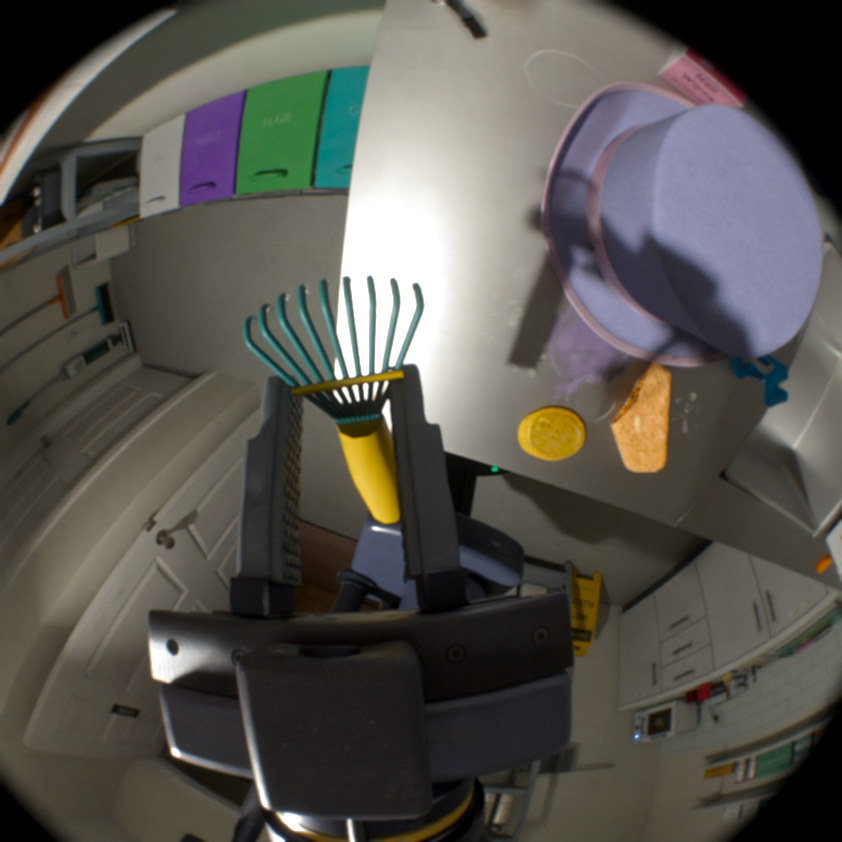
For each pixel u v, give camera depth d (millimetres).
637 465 286
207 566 1337
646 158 73
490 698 57
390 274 263
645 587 1735
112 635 726
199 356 1583
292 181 450
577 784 969
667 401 231
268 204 944
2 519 693
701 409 229
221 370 1606
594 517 1493
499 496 1604
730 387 198
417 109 147
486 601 99
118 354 1688
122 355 1730
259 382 1584
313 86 285
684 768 668
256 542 83
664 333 203
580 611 1635
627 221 117
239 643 61
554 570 1711
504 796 894
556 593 68
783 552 258
